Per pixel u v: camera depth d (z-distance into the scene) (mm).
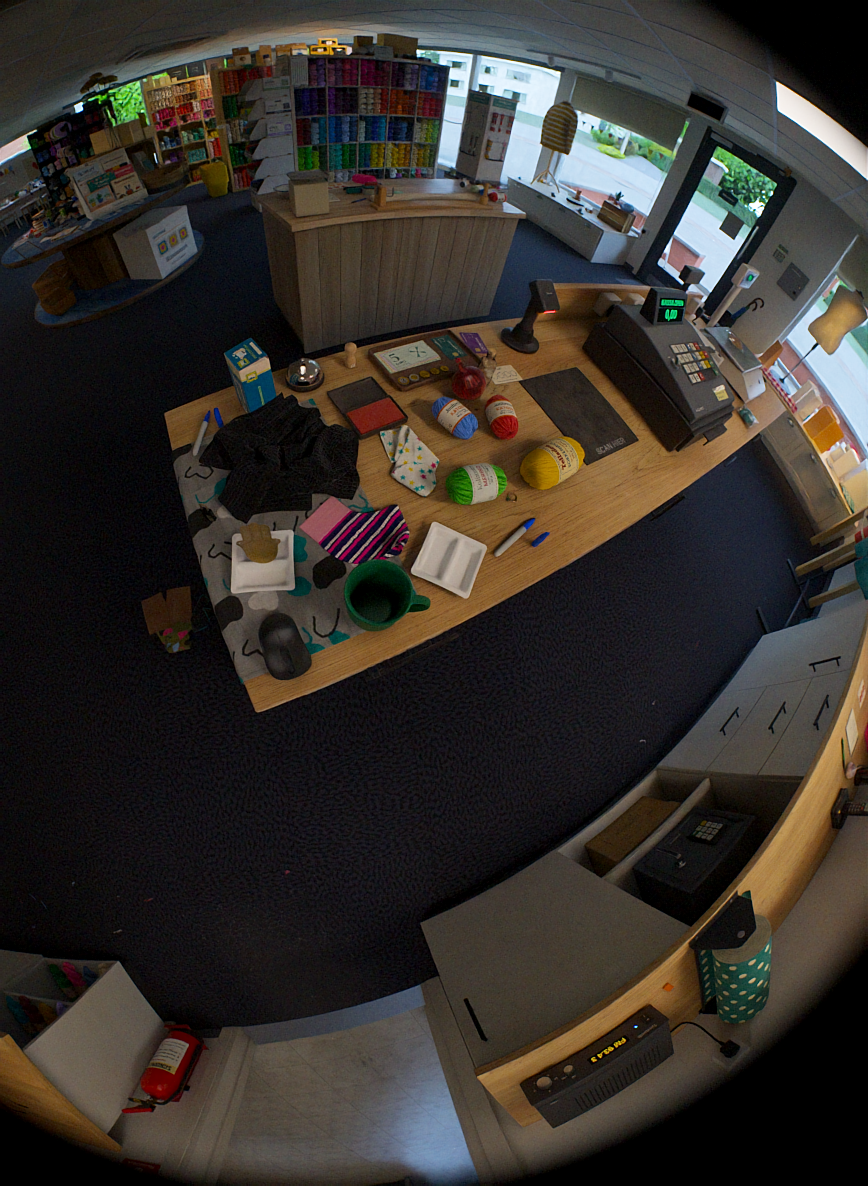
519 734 1332
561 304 860
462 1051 451
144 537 1642
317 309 1797
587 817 1170
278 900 1072
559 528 657
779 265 1311
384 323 2059
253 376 639
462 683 1417
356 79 1884
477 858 1138
